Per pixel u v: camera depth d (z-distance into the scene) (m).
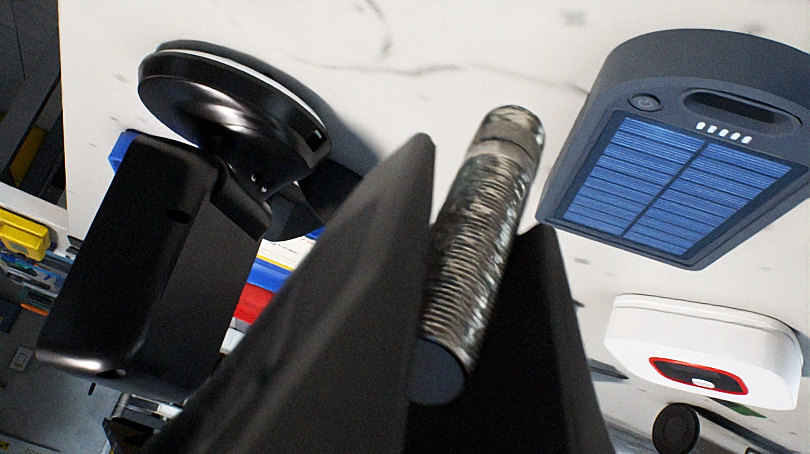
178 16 0.303
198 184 0.304
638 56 0.213
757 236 0.311
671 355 0.418
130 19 0.320
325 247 0.096
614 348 0.446
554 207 0.315
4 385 3.896
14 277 2.160
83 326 0.284
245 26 0.292
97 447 4.021
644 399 0.704
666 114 0.222
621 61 0.218
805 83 0.198
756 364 0.383
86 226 0.858
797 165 0.225
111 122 0.463
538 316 0.097
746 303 0.386
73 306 0.288
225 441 0.056
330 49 0.286
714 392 0.464
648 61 0.209
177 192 0.302
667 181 0.262
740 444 0.661
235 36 0.302
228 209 0.320
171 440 0.091
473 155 0.116
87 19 0.335
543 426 0.087
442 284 0.087
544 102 0.269
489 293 0.091
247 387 0.086
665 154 0.245
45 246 1.148
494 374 0.098
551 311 0.096
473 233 0.097
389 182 0.091
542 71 0.251
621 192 0.282
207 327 0.322
